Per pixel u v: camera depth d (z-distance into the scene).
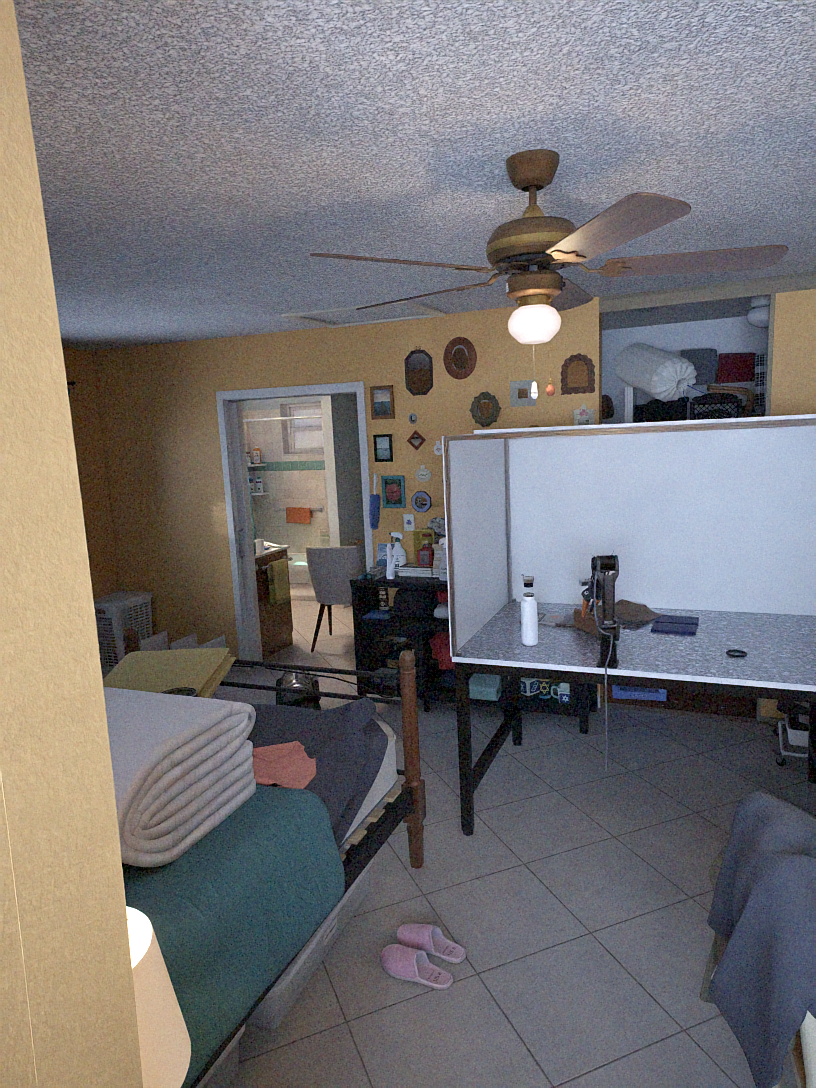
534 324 1.992
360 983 2.434
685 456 3.616
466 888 2.893
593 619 3.322
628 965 2.465
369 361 4.849
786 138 1.957
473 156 1.950
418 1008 2.322
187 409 5.472
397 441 4.866
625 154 1.996
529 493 3.926
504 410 4.556
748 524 3.565
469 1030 2.232
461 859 3.084
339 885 2.284
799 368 3.944
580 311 4.290
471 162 1.993
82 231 2.500
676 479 3.648
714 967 1.953
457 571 3.188
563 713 4.304
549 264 2.022
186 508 5.627
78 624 0.700
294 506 8.639
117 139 1.757
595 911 2.732
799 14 1.362
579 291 2.403
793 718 3.951
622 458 3.724
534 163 1.934
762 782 3.628
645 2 1.288
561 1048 2.159
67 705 0.691
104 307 3.911
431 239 2.772
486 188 2.213
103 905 0.739
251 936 1.923
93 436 5.747
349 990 2.407
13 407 0.634
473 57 1.438
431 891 2.884
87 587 0.709
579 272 3.521
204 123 1.682
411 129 1.759
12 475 0.634
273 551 6.003
